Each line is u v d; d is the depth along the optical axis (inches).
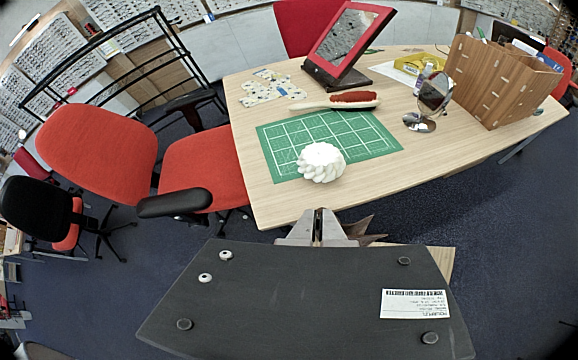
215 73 71.34
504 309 17.57
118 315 33.62
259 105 22.88
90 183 17.17
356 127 18.13
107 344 25.99
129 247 46.52
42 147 11.97
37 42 21.66
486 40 9.95
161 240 46.10
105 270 43.15
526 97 9.28
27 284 42.11
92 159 18.23
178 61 68.36
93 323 31.07
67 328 27.67
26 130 55.98
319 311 2.14
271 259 3.39
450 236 32.97
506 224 29.37
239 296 2.48
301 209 15.01
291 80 24.92
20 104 14.65
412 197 39.97
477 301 22.22
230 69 71.45
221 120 66.90
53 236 23.74
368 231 38.37
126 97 72.16
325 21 32.51
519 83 8.13
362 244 8.00
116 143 22.49
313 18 31.83
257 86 25.46
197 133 34.36
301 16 31.25
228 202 25.45
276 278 2.89
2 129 40.20
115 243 48.15
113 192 19.68
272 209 15.46
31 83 35.59
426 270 2.59
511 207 30.87
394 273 2.70
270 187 16.55
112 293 38.25
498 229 29.63
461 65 13.48
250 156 18.74
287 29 34.34
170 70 71.41
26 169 43.79
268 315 2.11
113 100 64.62
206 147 31.36
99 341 26.31
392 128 17.40
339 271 2.95
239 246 3.79
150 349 26.67
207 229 45.63
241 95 25.05
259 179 17.18
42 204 22.99
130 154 24.46
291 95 22.71
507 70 8.54
